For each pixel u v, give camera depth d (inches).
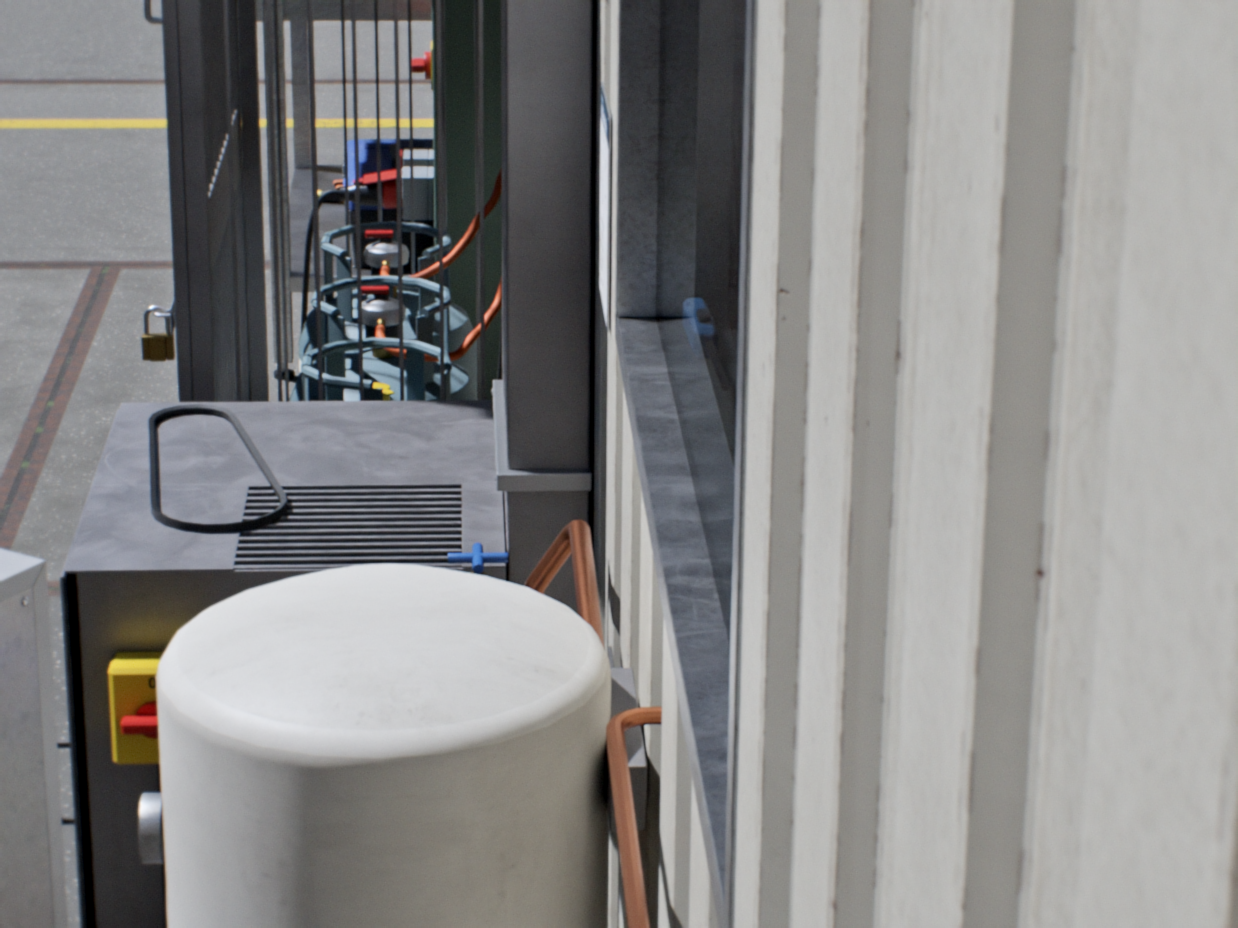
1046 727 33.16
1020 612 33.41
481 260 157.21
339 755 89.12
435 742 89.42
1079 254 31.17
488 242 216.36
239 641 93.71
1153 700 25.00
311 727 89.61
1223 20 22.52
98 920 135.91
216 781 91.19
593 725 93.84
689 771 82.38
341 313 189.89
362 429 148.49
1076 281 31.33
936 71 36.08
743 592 61.58
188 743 91.96
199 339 157.35
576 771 93.16
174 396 230.50
